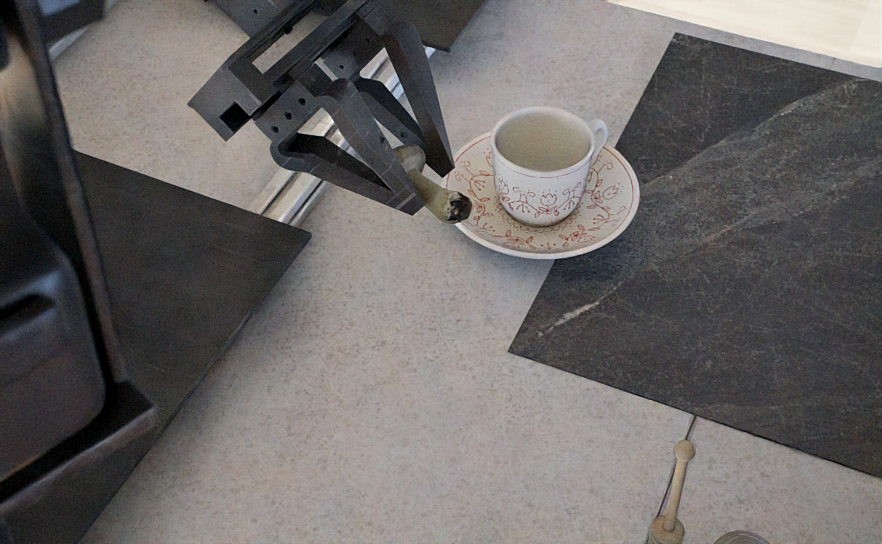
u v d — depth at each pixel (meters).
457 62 1.199
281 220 1.015
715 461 0.905
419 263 1.027
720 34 1.232
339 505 0.875
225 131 0.628
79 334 0.315
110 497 0.837
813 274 1.023
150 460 0.898
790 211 1.071
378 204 1.072
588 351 0.967
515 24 1.239
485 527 0.866
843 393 0.945
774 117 1.150
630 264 1.028
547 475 0.894
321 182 1.070
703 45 1.218
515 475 0.894
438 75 1.186
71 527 0.819
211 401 0.933
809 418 0.929
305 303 0.997
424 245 1.041
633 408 0.934
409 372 0.953
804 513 0.878
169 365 0.907
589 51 1.213
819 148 1.123
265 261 0.975
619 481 0.892
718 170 1.103
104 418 0.346
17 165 0.321
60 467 0.336
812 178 1.098
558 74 1.190
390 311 0.993
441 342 0.973
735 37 1.229
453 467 0.897
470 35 1.227
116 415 0.347
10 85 0.296
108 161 1.101
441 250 1.037
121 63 1.189
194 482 0.886
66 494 0.835
